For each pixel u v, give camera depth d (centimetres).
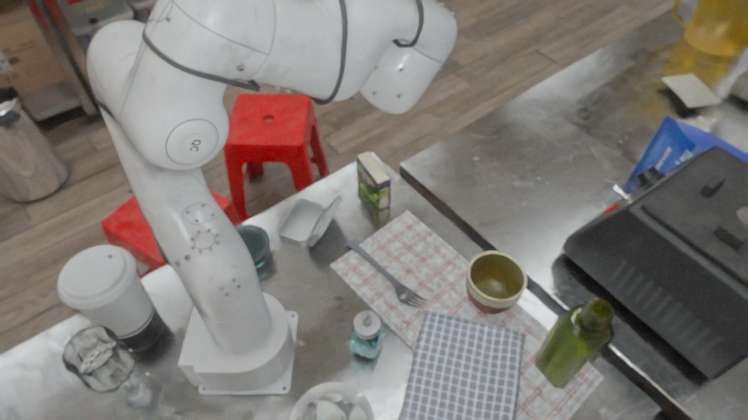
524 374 72.5
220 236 53.9
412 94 52.0
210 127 39.5
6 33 200.9
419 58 50.3
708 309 65.8
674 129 87.0
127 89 38.3
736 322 63.2
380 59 50.8
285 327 69.3
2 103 173.5
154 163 39.6
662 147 90.6
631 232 70.7
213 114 39.5
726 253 63.6
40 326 163.7
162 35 35.2
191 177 58.3
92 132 224.7
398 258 85.4
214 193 141.7
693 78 115.1
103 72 41.2
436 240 87.9
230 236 54.9
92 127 226.8
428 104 239.2
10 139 177.4
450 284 82.1
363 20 42.1
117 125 49.6
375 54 45.0
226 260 52.7
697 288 65.8
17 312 166.9
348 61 43.9
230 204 140.1
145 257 130.0
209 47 35.4
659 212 67.8
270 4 37.7
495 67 259.2
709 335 67.6
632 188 96.7
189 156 39.8
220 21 34.9
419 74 51.1
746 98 112.1
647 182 81.4
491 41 274.9
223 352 66.3
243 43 36.6
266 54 38.4
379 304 79.7
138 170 54.2
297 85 43.5
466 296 80.7
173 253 54.1
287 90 45.7
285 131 159.1
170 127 37.6
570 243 82.4
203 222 54.8
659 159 91.3
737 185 71.2
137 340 72.6
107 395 70.5
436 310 79.1
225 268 52.6
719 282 62.6
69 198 199.4
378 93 52.0
